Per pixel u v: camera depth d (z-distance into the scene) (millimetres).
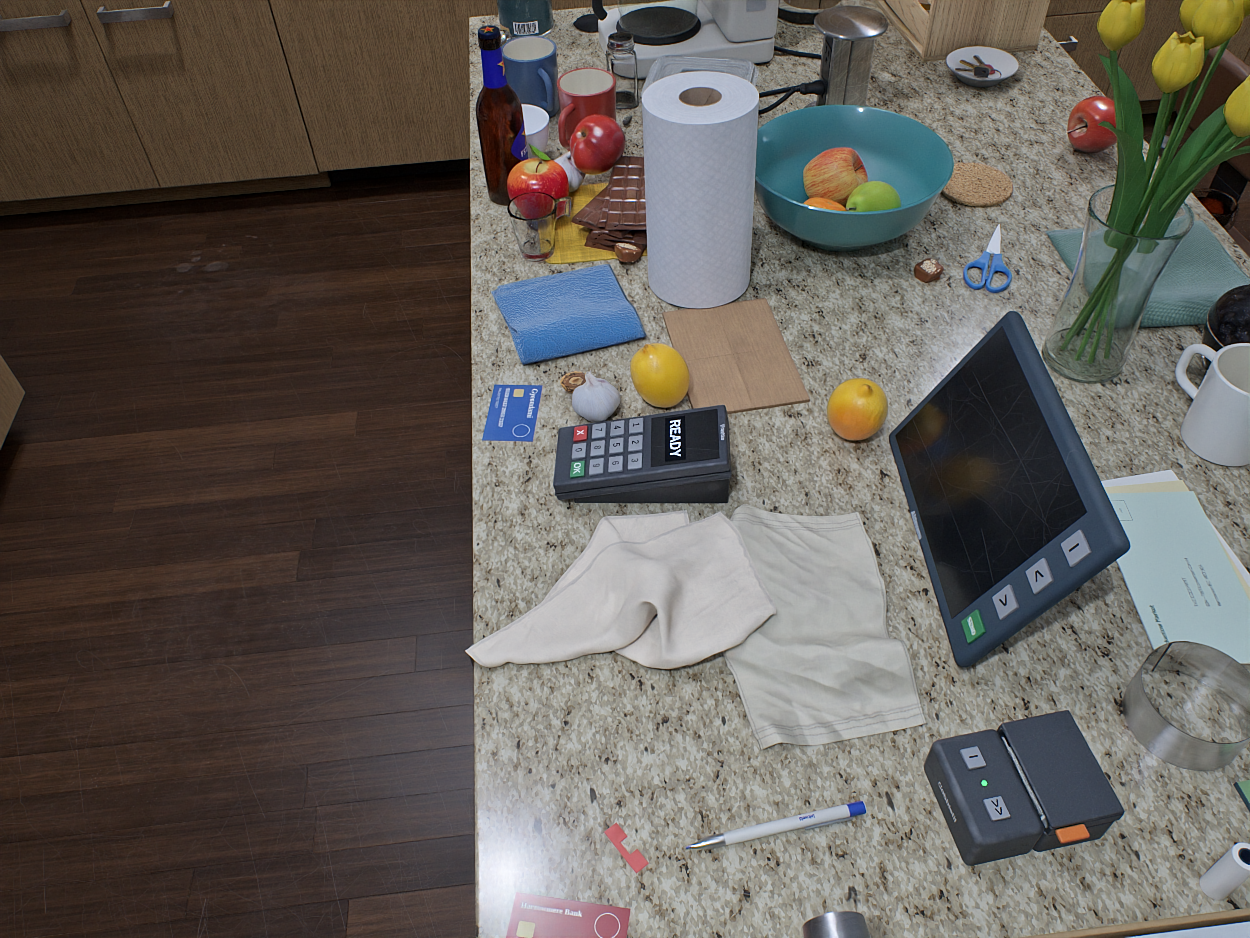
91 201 3034
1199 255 1215
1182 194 910
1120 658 852
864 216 1137
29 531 2192
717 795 783
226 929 1611
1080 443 781
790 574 910
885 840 754
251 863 1681
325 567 2097
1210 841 745
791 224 1191
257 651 1963
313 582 2071
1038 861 740
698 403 1073
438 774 1777
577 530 966
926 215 1300
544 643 870
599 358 1134
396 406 2418
